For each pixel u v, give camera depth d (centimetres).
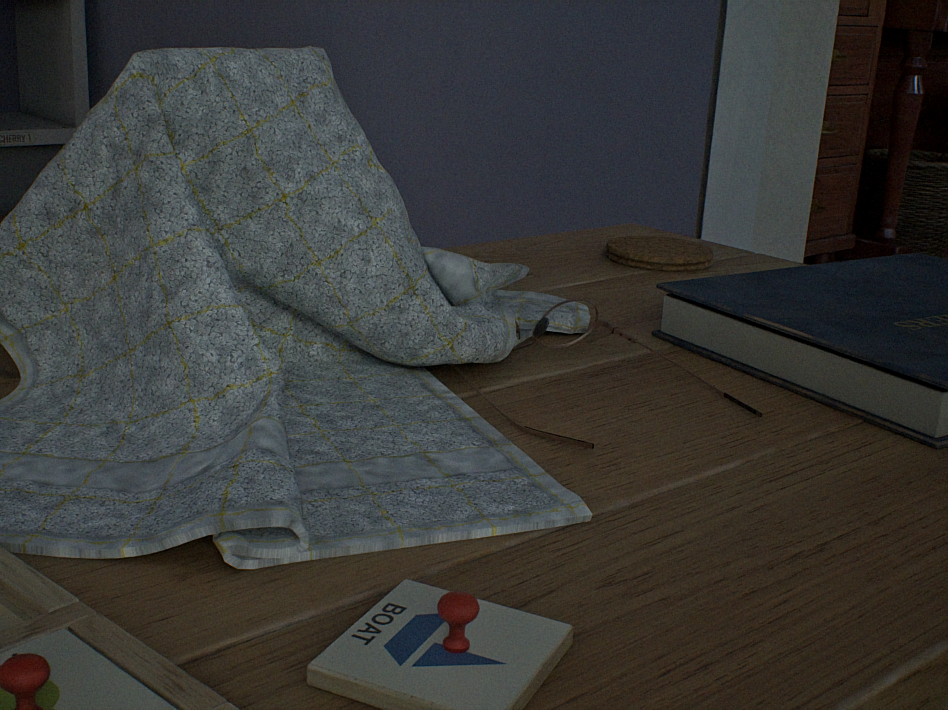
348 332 67.6
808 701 40.4
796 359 71.7
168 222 58.0
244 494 48.3
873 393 67.2
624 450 61.3
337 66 246.8
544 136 204.7
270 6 262.0
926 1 275.6
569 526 52.9
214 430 56.5
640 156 189.3
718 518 54.0
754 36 179.5
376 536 49.5
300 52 67.6
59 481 53.1
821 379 70.2
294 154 64.3
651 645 43.2
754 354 74.5
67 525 49.1
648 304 90.1
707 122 178.6
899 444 64.3
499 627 42.3
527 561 49.0
